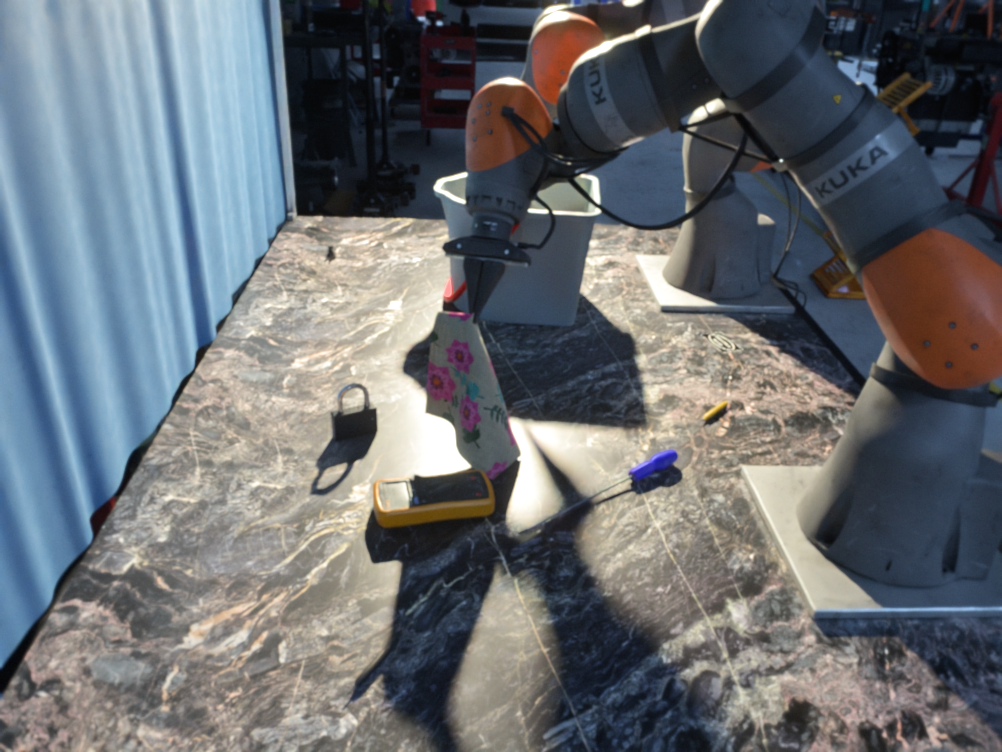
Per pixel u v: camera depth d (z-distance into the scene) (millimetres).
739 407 1500
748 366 1645
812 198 996
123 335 1240
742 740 876
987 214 915
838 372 1638
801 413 1490
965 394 1027
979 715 913
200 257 1563
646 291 1966
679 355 1675
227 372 1537
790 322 1843
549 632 1002
